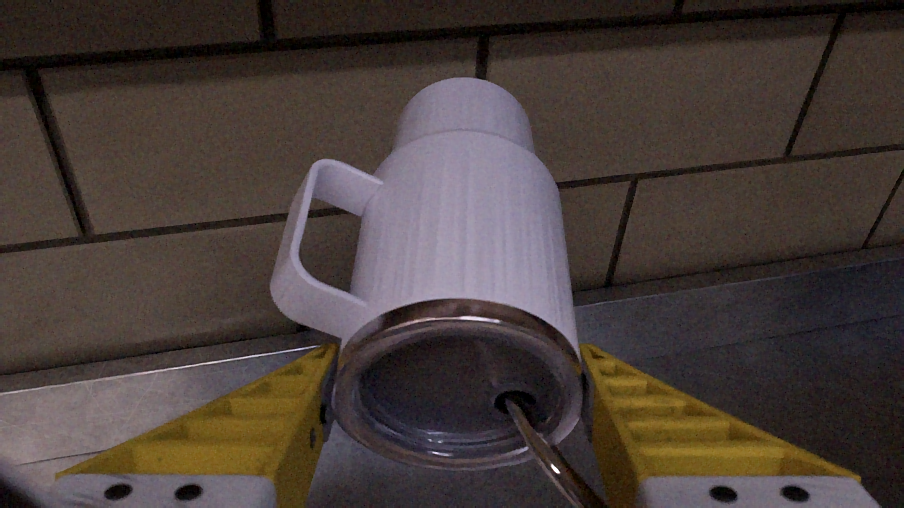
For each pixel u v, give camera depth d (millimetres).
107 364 531
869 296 688
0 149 419
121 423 555
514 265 184
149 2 387
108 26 390
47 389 515
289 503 149
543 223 205
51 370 525
